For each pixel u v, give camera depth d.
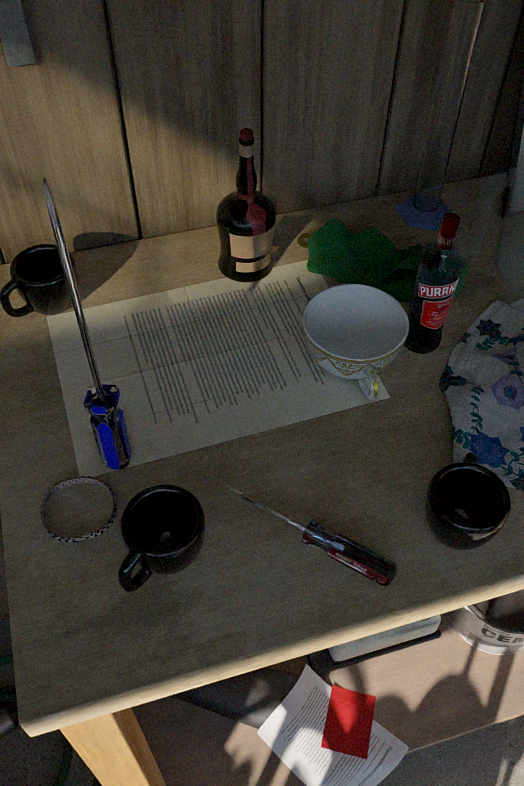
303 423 0.690
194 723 1.222
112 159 0.770
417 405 0.704
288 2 0.699
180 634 0.563
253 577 0.593
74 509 0.631
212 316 0.776
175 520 0.604
